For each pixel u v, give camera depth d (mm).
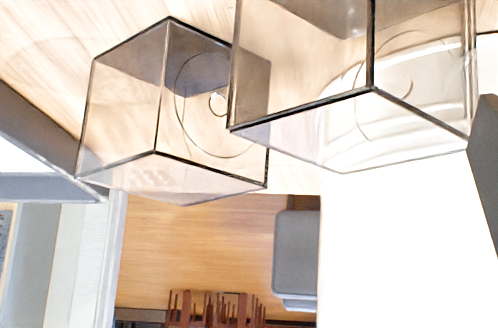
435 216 346
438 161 353
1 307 2152
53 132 525
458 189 343
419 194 355
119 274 7652
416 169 360
